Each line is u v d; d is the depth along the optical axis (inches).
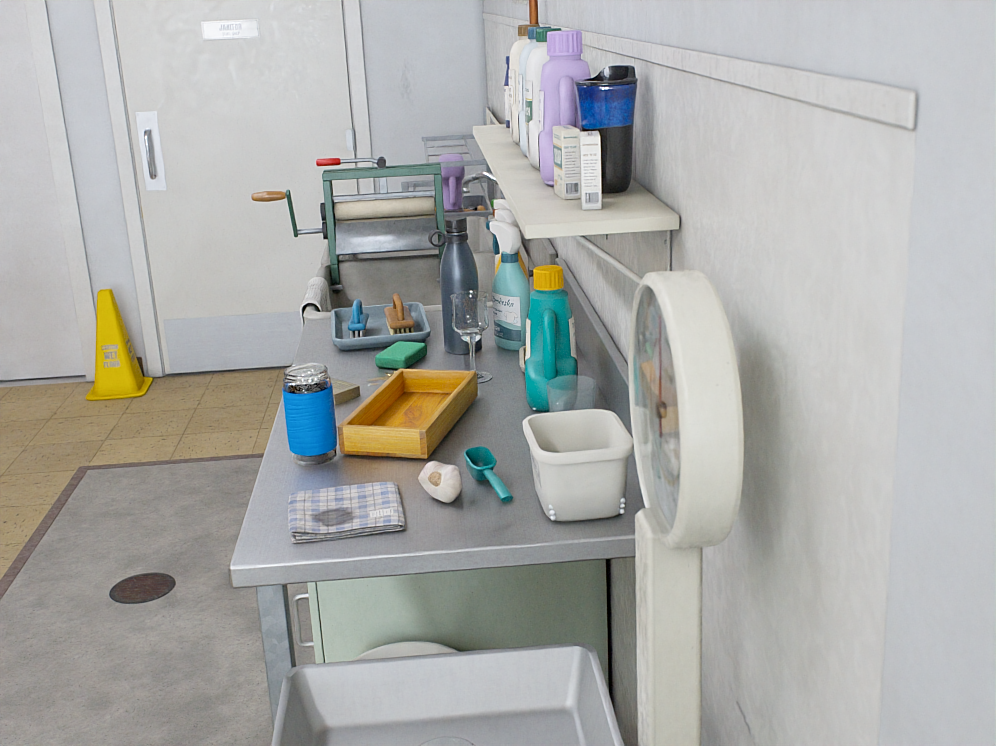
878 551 35.08
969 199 27.73
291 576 61.55
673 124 58.80
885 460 34.04
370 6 195.56
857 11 33.82
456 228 92.70
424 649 90.70
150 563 140.51
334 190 204.06
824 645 40.74
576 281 99.38
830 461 38.80
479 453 70.98
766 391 45.67
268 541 63.77
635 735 85.10
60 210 201.44
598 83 62.82
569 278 100.21
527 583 91.40
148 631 125.12
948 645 30.62
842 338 36.88
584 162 60.18
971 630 29.21
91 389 205.32
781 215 42.24
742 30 45.56
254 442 177.79
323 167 202.71
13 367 212.94
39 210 204.72
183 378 210.40
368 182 203.92
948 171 28.73
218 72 196.59
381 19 196.32
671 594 47.48
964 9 27.34
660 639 48.08
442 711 60.76
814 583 41.37
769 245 43.95
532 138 74.58
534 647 61.04
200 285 207.41
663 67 60.21
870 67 33.15
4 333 210.90
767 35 42.44
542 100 69.31
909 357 31.83
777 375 44.08
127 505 157.38
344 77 198.36
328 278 132.36
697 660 48.60
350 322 100.52
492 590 91.36
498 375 89.57
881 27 32.19
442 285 94.16
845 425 37.15
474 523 64.68
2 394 206.57
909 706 33.52
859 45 33.85
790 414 42.80
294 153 201.61
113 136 198.87
